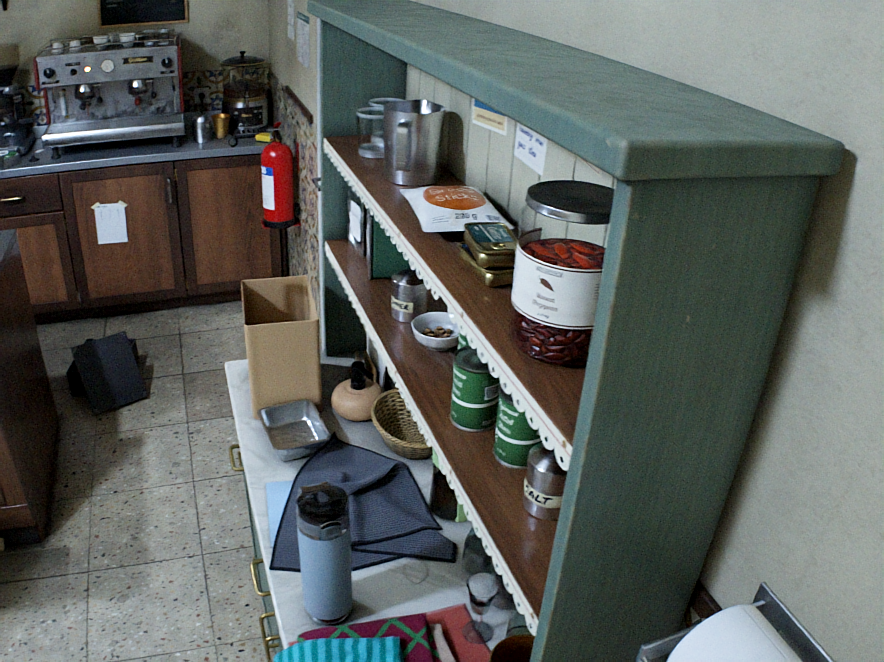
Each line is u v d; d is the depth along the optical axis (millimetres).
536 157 1082
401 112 1267
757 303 640
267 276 4007
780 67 640
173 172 3545
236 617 2202
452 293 953
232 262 3898
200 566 2376
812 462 665
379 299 1483
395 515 1374
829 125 597
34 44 3522
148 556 2391
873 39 534
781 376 697
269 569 1251
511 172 1174
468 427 1108
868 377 592
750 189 575
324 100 1583
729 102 669
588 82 696
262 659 2071
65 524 2478
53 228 3465
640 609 817
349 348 1907
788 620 702
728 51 702
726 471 744
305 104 3019
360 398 1630
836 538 640
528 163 1109
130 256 3671
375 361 1776
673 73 793
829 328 630
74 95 3464
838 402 628
